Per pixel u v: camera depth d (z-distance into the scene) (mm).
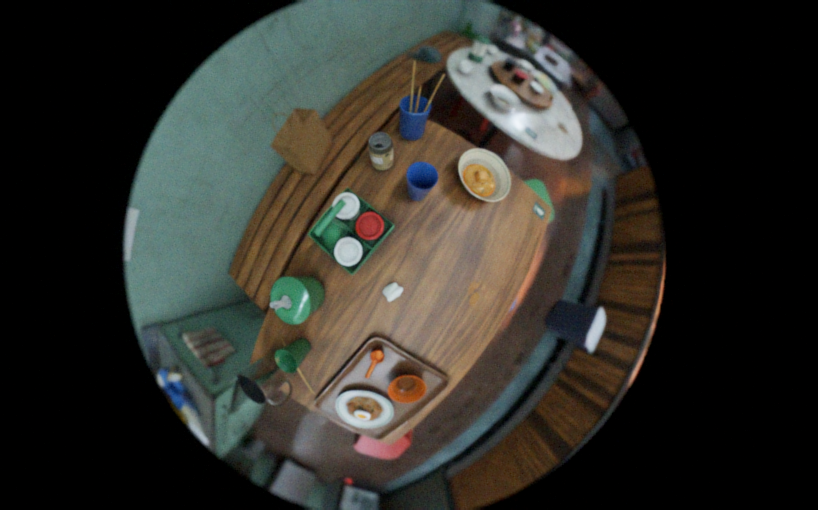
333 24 352
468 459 961
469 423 1171
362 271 482
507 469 597
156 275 320
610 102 888
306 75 511
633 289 590
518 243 484
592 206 1247
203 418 307
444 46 848
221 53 158
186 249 458
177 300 457
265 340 474
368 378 467
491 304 477
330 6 254
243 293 1010
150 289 294
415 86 822
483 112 509
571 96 1321
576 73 1084
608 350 607
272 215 793
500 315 476
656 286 379
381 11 407
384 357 449
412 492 916
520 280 479
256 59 276
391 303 479
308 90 591
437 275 481
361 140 805
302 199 796
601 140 1291
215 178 468
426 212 487
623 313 615
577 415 517
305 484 829
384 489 1111
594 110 1298
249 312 1002
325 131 698
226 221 637
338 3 256
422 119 398
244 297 1038
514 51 597
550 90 516
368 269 482
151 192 219
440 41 852
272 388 337
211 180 454
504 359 1198
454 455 1147
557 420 631
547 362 1158
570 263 1225
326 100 737
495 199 424
